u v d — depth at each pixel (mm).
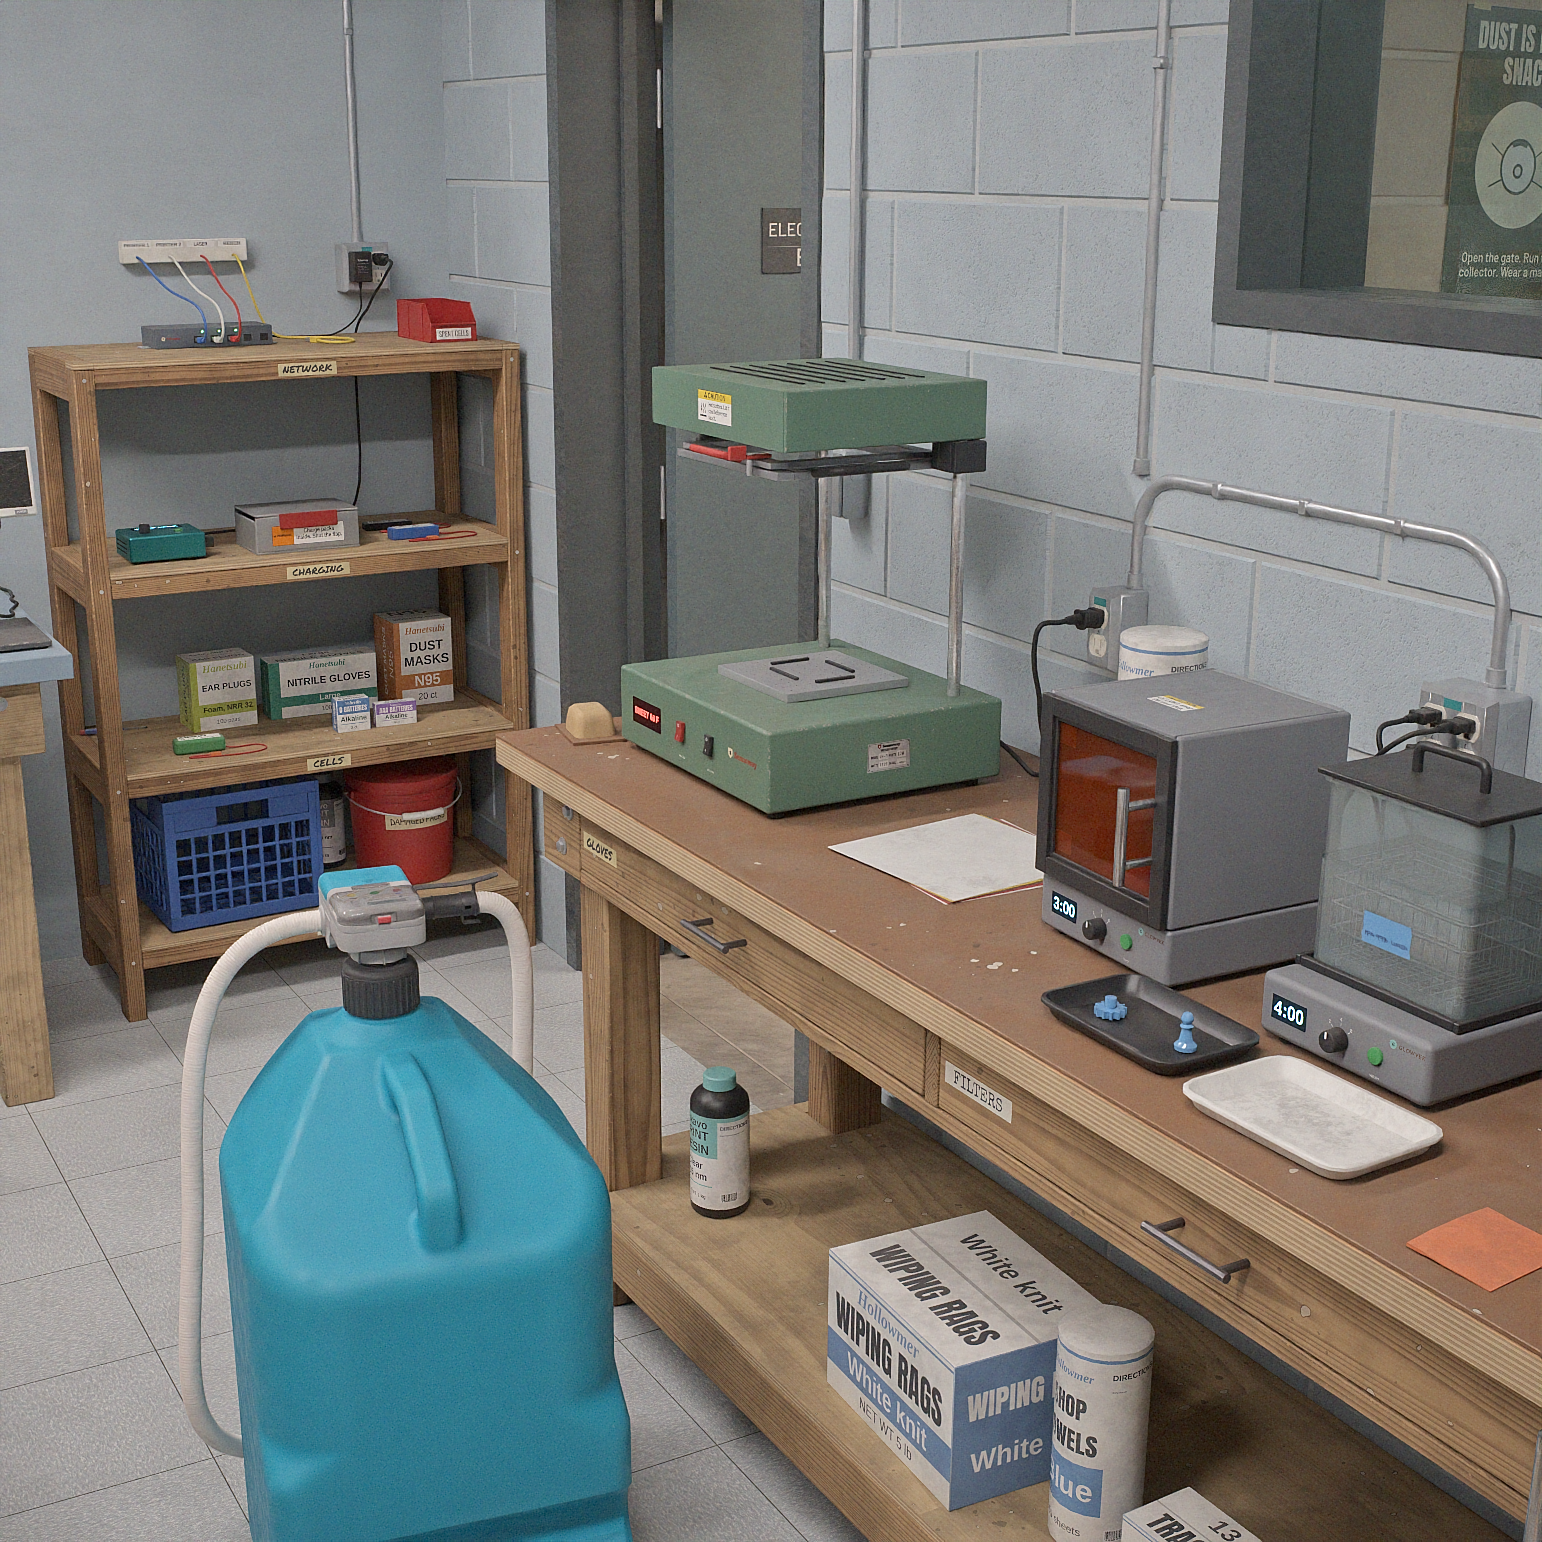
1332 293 2440
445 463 4664
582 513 4269
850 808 2716
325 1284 2286
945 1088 2217
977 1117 2171
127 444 4381
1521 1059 1893
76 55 4141
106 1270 3300
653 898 2784
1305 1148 1782
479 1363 2363
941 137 2969
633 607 4362
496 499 4424
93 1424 2896
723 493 4359
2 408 4239
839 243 3239
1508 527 2191
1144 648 2476
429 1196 2320
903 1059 2284
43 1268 3304
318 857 4417
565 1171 2441
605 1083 3108
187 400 4420
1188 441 2607
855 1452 2512
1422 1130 1792
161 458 4423
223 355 4035
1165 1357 2713
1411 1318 1588
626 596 4366
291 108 4376
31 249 4190
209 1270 3303
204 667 4399
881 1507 2467
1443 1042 1833
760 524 4421
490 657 4732
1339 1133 1809
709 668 2941
